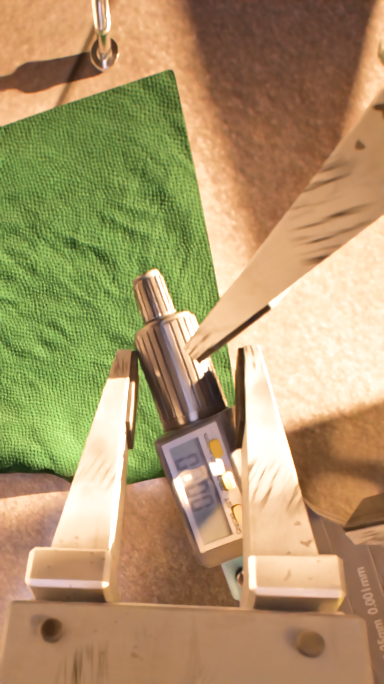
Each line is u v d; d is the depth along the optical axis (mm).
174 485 205
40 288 372
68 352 376
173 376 199
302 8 340
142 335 200
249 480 172
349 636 139
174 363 199
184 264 363
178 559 389
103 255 366
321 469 373
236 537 209
